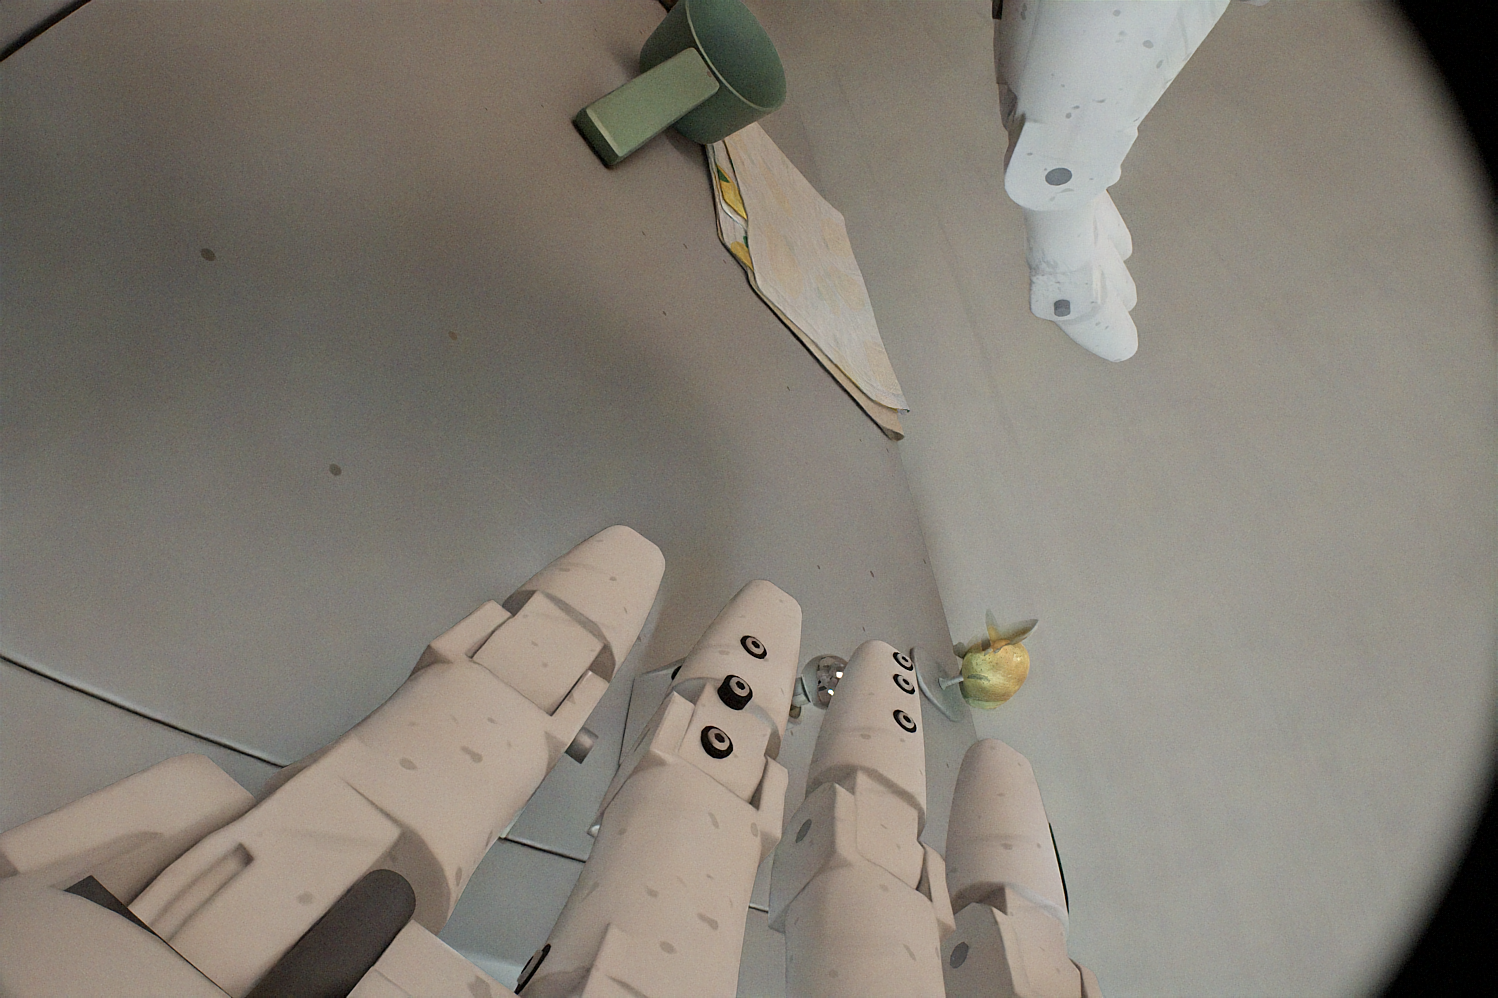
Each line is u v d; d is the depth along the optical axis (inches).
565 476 6.63
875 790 3.27
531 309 7.37
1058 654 13.44
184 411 4.02
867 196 24.98
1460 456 10.37
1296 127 15.37
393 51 7.35
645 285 9.87
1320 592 11.04
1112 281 6.48
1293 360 13.12
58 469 3.34
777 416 11.81
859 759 3.36
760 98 14.39
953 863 3.41
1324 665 10.51
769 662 3.51
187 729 3.36
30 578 3.05
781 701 3.35
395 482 5.06
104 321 3.82
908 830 3.17
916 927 2.50
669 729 2.78
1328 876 9.10
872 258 23.06
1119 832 11.28
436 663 2.38
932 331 19.78
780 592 4.18
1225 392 13.75
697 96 12.01
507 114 8.80
